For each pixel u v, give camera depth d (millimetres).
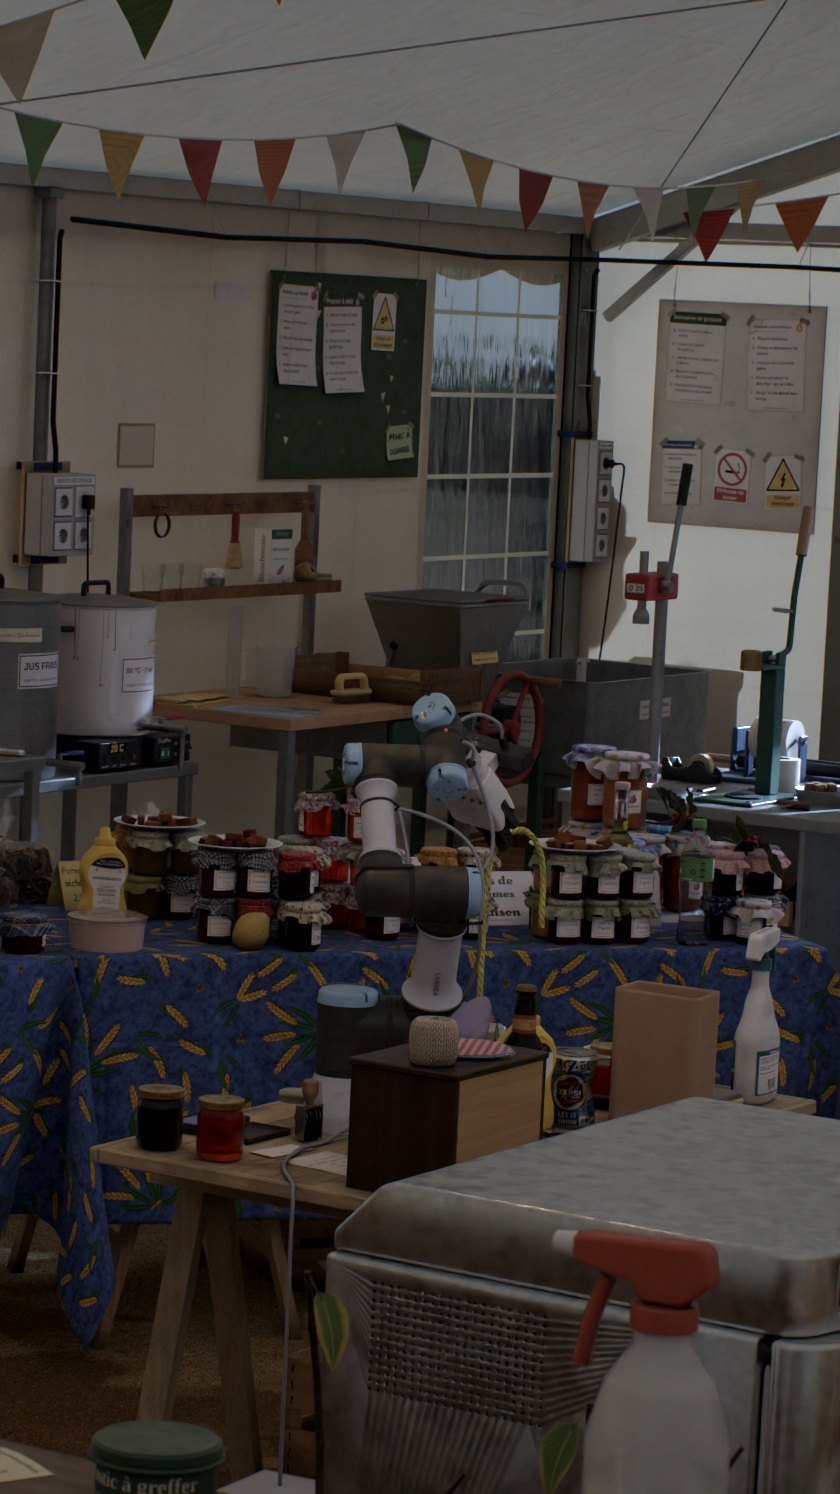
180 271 11518
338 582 11889
